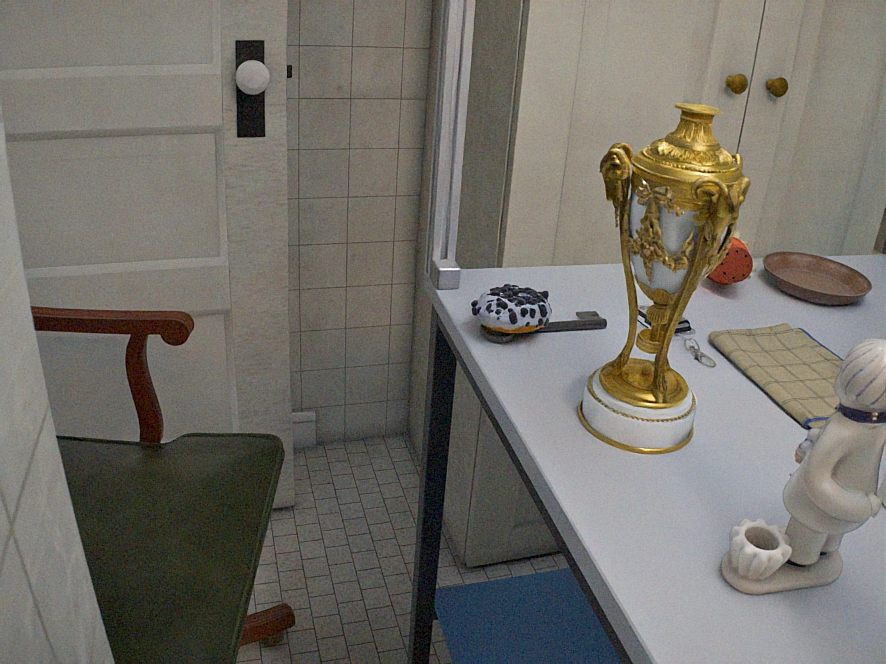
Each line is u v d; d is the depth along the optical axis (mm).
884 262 1051
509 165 1121
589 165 1145
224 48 1153
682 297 538
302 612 1323
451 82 777
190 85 1160
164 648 735
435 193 827
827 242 1366
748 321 821
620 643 449
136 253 1252
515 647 1023
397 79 1501
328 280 1646
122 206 1211
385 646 1266
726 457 576
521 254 1176
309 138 1500
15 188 1138
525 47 1035
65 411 1327
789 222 1315
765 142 1223
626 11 1054
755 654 394
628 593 438
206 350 1372
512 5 1060
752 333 763
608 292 872
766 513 513
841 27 1172
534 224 1160
